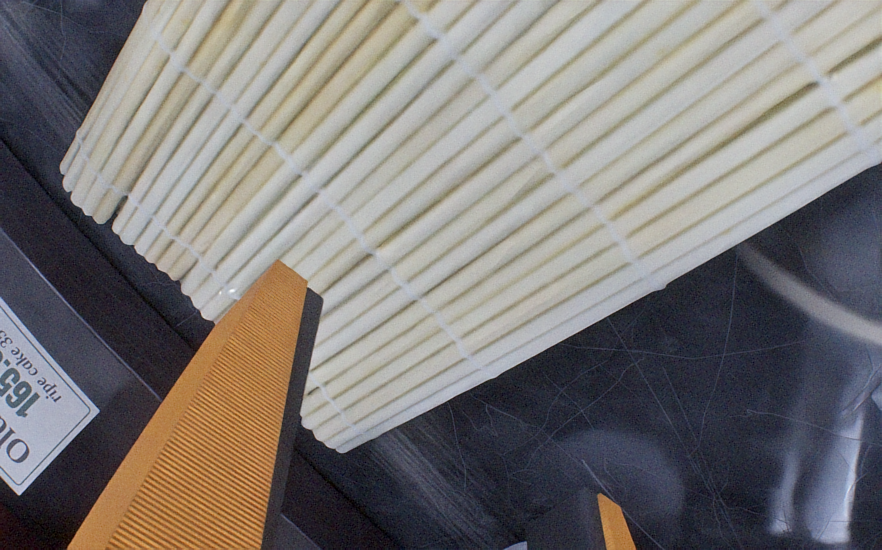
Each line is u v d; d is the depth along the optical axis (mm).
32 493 389
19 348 264
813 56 121
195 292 233
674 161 144
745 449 192
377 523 288
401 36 155
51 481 358
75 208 249
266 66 170
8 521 439
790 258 155
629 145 146
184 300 253
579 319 176
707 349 178
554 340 182
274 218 199
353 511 282
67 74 212
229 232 209
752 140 134
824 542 200
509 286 179
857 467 179
